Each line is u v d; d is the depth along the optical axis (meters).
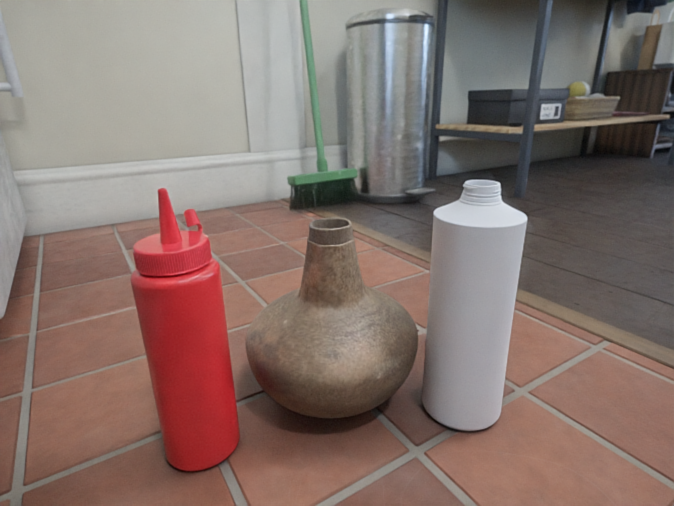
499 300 0.373
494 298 0.370
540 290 0.728
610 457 0.393
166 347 0.336
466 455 0.397
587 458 0.393
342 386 0.375
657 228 1.048
